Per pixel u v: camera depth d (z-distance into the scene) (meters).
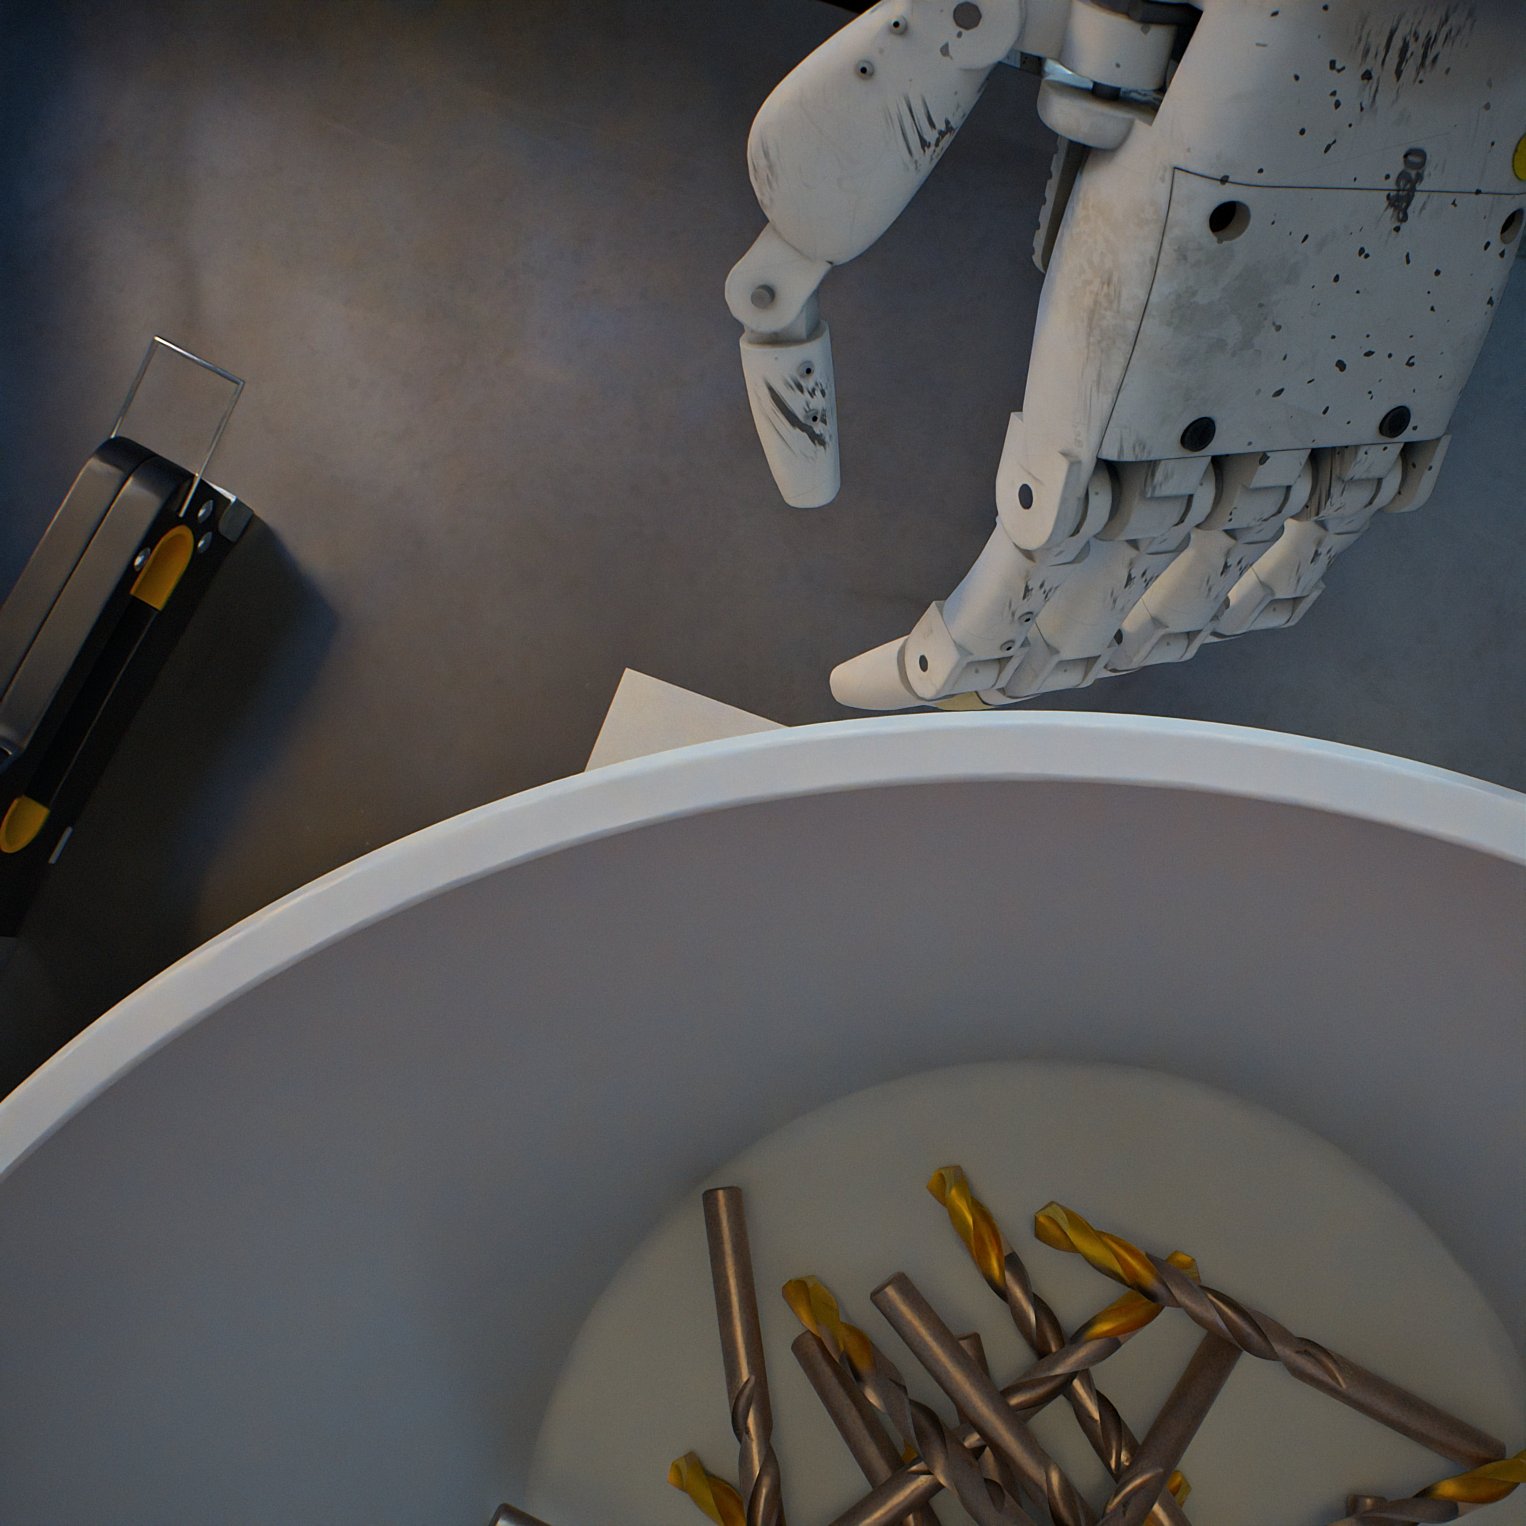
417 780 0.564
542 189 0.576
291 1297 0.316
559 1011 0.282
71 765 0.547
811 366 0.317
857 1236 0.544
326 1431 0.374
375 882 0.201
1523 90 0.299
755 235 0.573
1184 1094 0.544
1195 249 0.289
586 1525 0.540
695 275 0.573
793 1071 0.450
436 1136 0.311
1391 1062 0.367
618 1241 0.514
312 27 0.582
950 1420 0.540
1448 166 0.301
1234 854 0.227
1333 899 0.242
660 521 0.568
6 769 0.516
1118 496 0.325
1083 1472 0.538
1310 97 0.280
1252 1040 0.414
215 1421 0.317
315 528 0.570
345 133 0.579
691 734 0.562
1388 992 0.301
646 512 0.568
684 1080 0.393
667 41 0.579
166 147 0.581
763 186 0.299
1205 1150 0.544
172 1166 0.233
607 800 0.201
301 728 0.566
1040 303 0.310
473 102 0.579
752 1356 0.521
